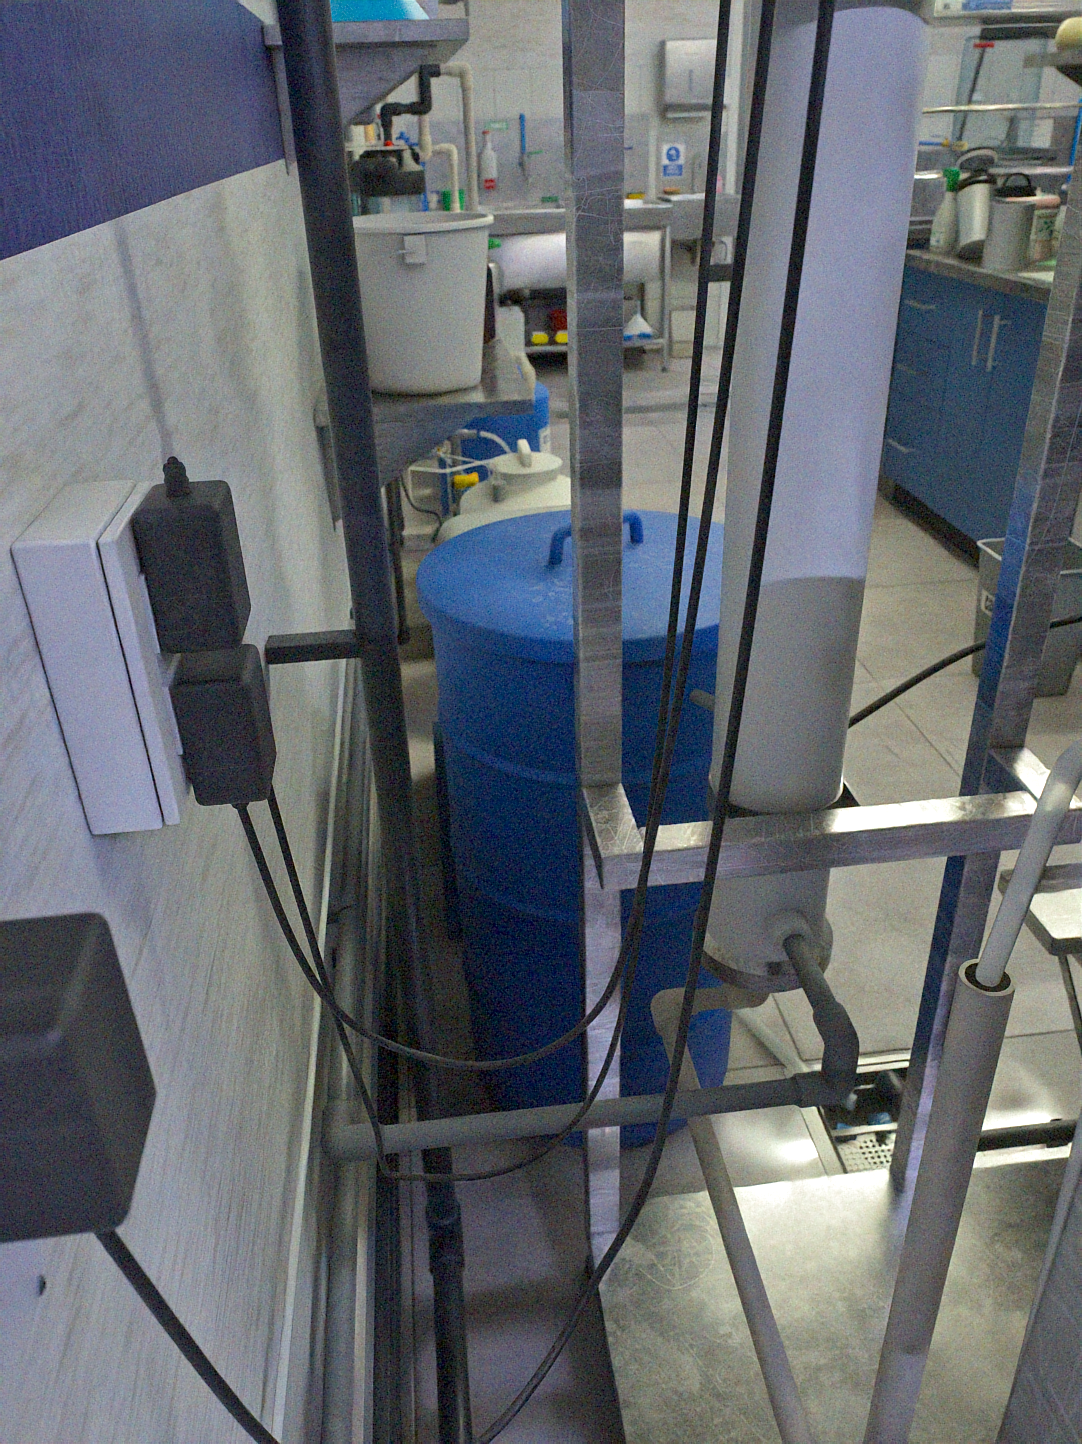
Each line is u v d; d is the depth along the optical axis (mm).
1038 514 929
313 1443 798
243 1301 614
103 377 496
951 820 938
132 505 400
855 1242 1297
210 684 416
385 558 869
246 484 877
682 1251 1294
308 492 1343
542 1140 1564
